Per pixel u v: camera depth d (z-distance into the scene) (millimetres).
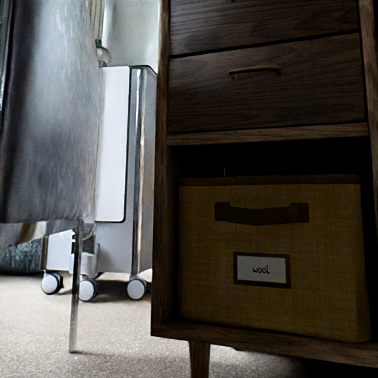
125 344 984
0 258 389
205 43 783
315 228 661
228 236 716
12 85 386
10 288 1663
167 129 778
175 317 750
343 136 656
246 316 676
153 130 1737
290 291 656
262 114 712
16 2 402
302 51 707
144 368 835
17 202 400
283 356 917
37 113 452
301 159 931
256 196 709
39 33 450
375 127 639
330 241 648
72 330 928
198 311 709
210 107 752
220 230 724
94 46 969
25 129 415
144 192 1590
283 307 656
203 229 737
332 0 705
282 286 660
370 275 939
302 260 659
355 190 659
